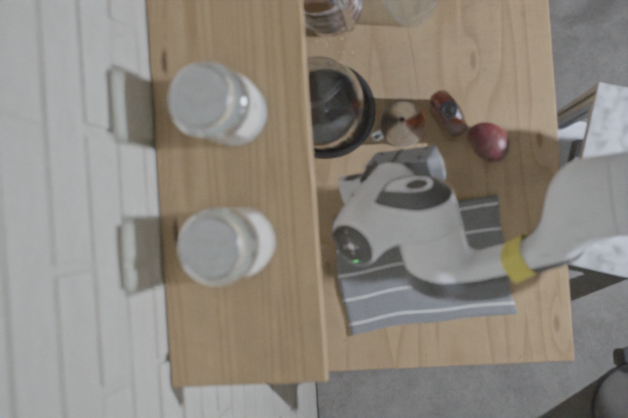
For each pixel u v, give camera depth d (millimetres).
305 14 1502
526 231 1667
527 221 1667
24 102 787
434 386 2561
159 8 1165
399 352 1699
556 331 1659
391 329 1701
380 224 1157
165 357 1166
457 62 1685
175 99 982
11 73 765
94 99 960
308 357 1138
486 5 1678
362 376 2589
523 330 1667
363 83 1691
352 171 1712
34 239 788
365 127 1695
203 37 1157
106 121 993
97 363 918
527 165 1667
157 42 1166
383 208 1171
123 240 1033
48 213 831
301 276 1139
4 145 743
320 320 1136
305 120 1139
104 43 1004
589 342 2502
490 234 1671
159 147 1165
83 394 873
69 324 851
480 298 1673
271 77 1145
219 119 976
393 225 1153
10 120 767
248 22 1149
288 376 1141
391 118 1662
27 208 779
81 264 902
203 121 978
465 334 1682
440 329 1688
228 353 1152
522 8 1668
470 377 2547
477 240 1674
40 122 819
